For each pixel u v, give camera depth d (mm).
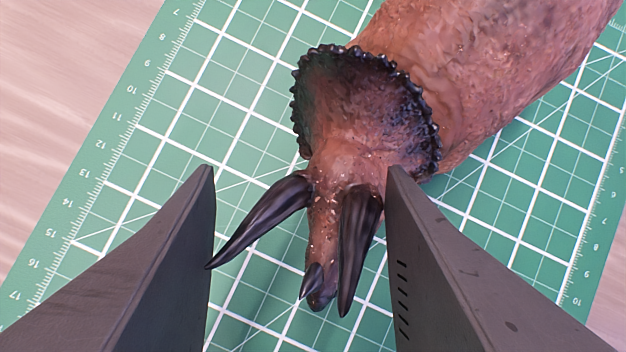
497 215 187
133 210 170
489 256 70
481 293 62
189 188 89
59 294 61
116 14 182
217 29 184
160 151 174
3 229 166
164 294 70
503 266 68
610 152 198
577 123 198
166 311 71
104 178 171
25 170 170
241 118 180
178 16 182
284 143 181
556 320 58
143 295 62
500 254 185
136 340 60
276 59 185
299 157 181
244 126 180
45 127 173
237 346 168
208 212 96
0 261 164
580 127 197
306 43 187
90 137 172
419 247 78
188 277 82
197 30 183
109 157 172
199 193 88
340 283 87
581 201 193
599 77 202
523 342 54
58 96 175
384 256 179
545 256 187
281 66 185
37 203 168
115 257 68
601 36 205
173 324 75
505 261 185
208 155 176
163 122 176
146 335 63
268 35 186
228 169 177
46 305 59
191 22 183
